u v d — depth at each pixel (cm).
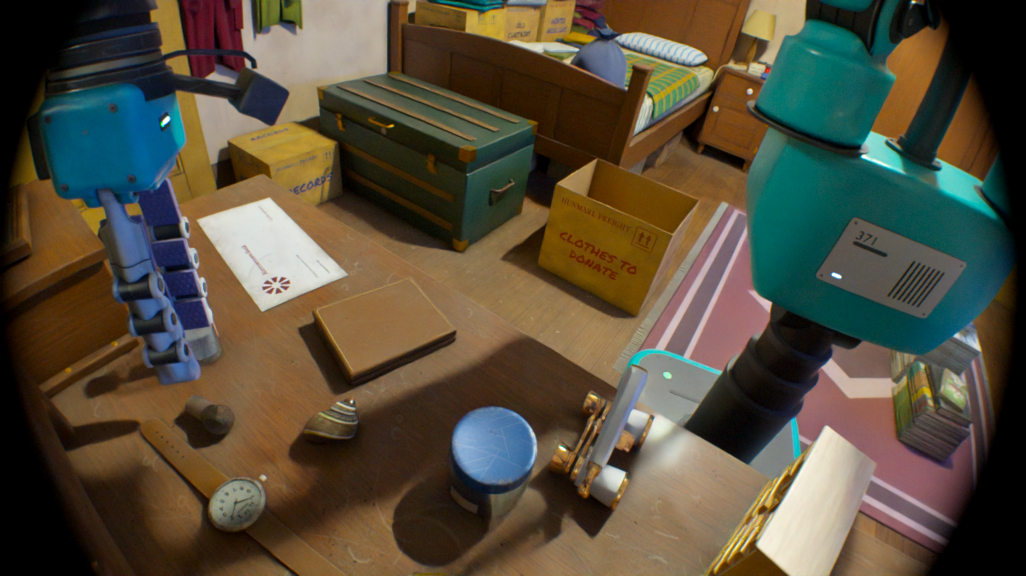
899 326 58.1
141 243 21.4
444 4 214.2
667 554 31.0
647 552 31.0
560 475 34.9
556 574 29.1
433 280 51.0
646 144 220.1
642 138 209.6
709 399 90.9
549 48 243.4
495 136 170.9
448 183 169.9
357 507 30.7
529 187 240.6
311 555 27.4
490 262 183.5
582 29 302.3
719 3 290.8
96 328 34.6
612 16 336.9
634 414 37.0
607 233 160.1
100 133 17.6
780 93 51.7
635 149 207.4
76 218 34.3
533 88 200.7
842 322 61.2
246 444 32.8
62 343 32.2
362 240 55.0
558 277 182.2
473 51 208.1
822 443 28.9
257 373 37.9
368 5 212.3
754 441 84.1
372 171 193.3
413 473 33.3
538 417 38.8
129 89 17.8
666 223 182.7
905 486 123.1
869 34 42.9
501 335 45.8
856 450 28.7
